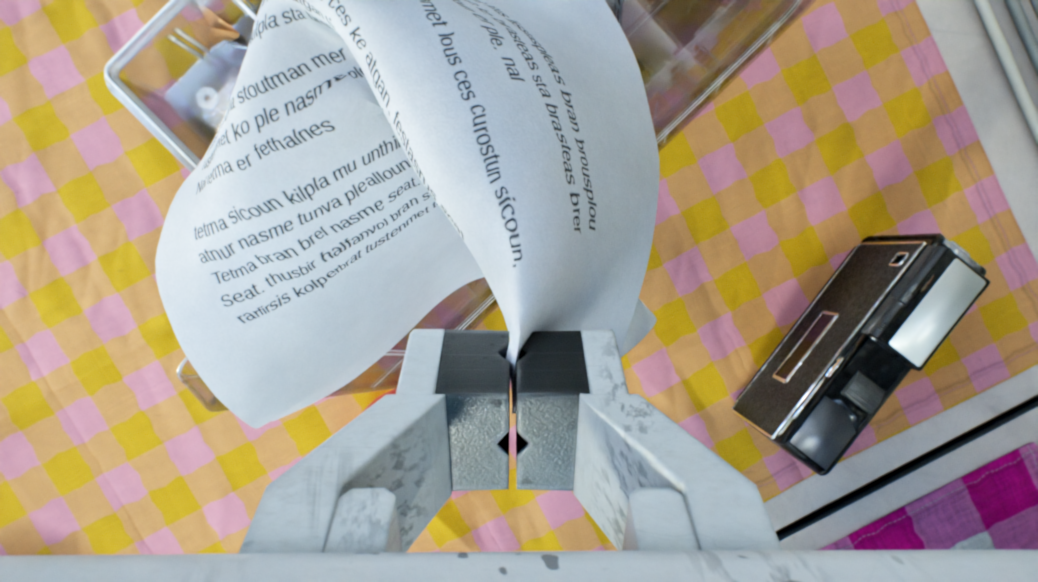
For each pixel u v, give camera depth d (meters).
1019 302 0.380
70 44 0.349
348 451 0.076
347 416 0.370
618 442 0.081
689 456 0.075
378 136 0.136
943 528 0.389
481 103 0.106
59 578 0.053
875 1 0.364
